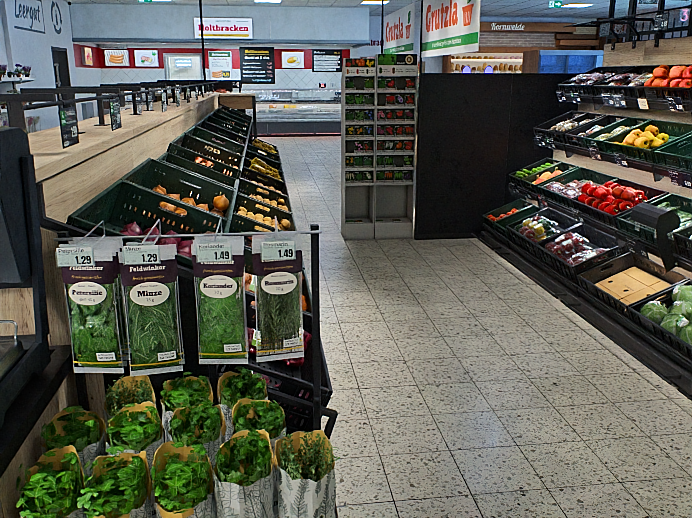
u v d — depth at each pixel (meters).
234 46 18.320
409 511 2.332
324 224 6.838
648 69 5.034
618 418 2.969
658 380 3.340
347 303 4.464
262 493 1.251
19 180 1.397
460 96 5.867
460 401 3.122
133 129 2.735
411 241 6.140
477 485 2.481
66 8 15.071
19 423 1.283
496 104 5.930
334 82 18.946
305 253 5.719
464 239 6.218
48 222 1.572
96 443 1.360
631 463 2.624
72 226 1.601
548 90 5.958
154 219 2.248
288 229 4.041
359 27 16.235
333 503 1.313
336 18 16.106
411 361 3.558
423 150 5.958
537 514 2.317
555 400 3.133
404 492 2.438
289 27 16.020
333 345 3.768
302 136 16.713
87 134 2.455
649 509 2.345
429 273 5.145
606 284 4.151
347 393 3.199
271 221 4.073
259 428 1.455
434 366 3.497
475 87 5.863
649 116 4.799
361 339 3.854
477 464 2.615
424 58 19.095
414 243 6.067
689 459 2.652
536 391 3.222
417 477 2.530
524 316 4.227
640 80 4.791
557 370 3.452
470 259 5.540
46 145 2.067
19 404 1.357
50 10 13.915
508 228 5.339
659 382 3.319
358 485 2.480
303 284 2.838
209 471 1.319
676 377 3.177
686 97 4.086
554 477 2.531
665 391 3.224
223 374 1.596
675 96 4.177
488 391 3.221
